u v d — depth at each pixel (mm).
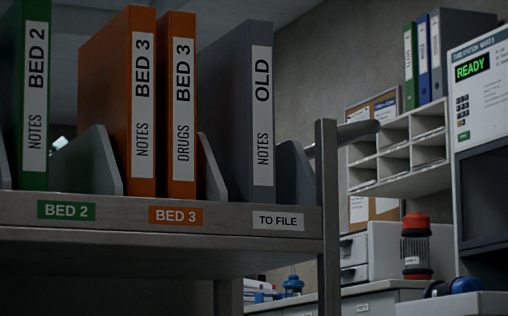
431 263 4781
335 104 6222
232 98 1906
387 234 4729
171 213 1722
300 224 1794
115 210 1693
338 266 1804
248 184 1832
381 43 5843
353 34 6097
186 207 1732
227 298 2146
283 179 1937
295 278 5792
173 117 1801
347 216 5999
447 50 4836
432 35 4886
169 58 1814
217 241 1742
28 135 1711
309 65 6512
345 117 6082
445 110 4735
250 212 1768
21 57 1726
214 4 6439
